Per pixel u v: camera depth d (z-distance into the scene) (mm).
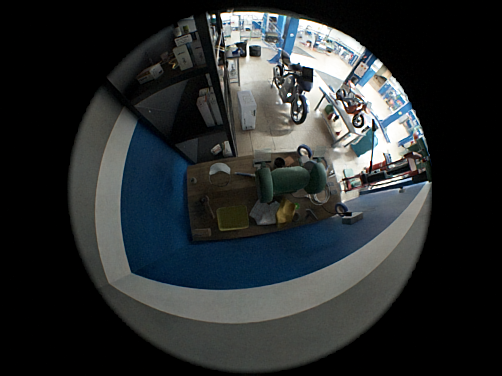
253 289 217
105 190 188
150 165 450
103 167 178
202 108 459
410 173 253
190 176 796
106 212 183
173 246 539
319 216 754
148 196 423
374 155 1875
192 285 232
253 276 280
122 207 260
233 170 805
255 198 773
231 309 151
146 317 74
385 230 235
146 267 282
